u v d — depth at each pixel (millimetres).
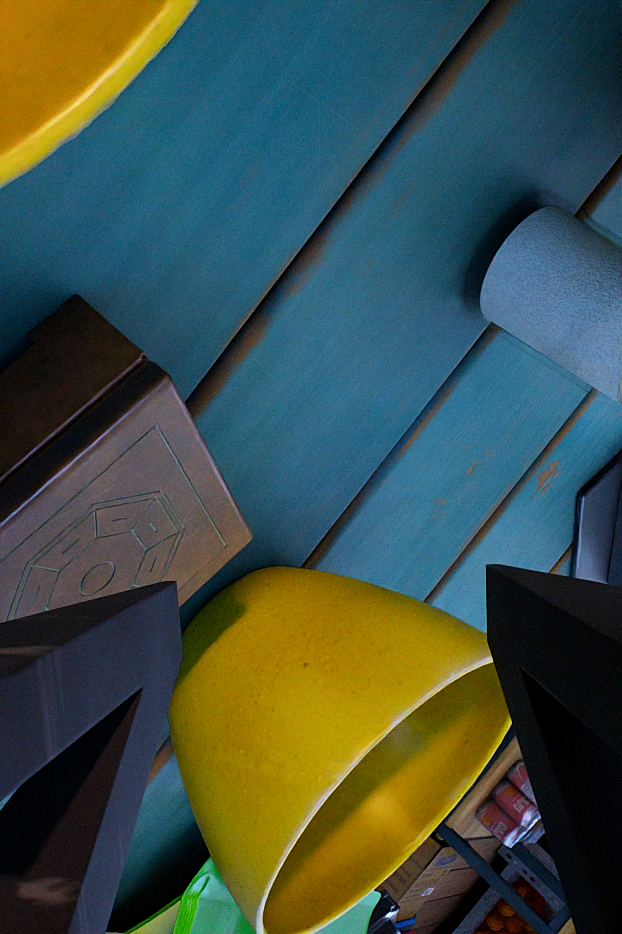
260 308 288
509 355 388
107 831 126
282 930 336
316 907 355
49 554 228
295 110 251
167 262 251
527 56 298
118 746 132
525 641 135
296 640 316
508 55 292
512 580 139
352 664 306
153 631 144
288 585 338
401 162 287
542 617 126
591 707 110
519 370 400
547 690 126
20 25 124
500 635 148
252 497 329
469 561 470
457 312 348
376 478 377
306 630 318
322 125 259
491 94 297
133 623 136
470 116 296
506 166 321
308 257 286
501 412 410
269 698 307
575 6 300
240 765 305
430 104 283
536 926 2992
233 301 274
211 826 315
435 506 417
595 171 357
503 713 364
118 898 424
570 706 118
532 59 300
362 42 253
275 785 297
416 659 306
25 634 120
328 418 333
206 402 290
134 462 230
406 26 260
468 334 361
